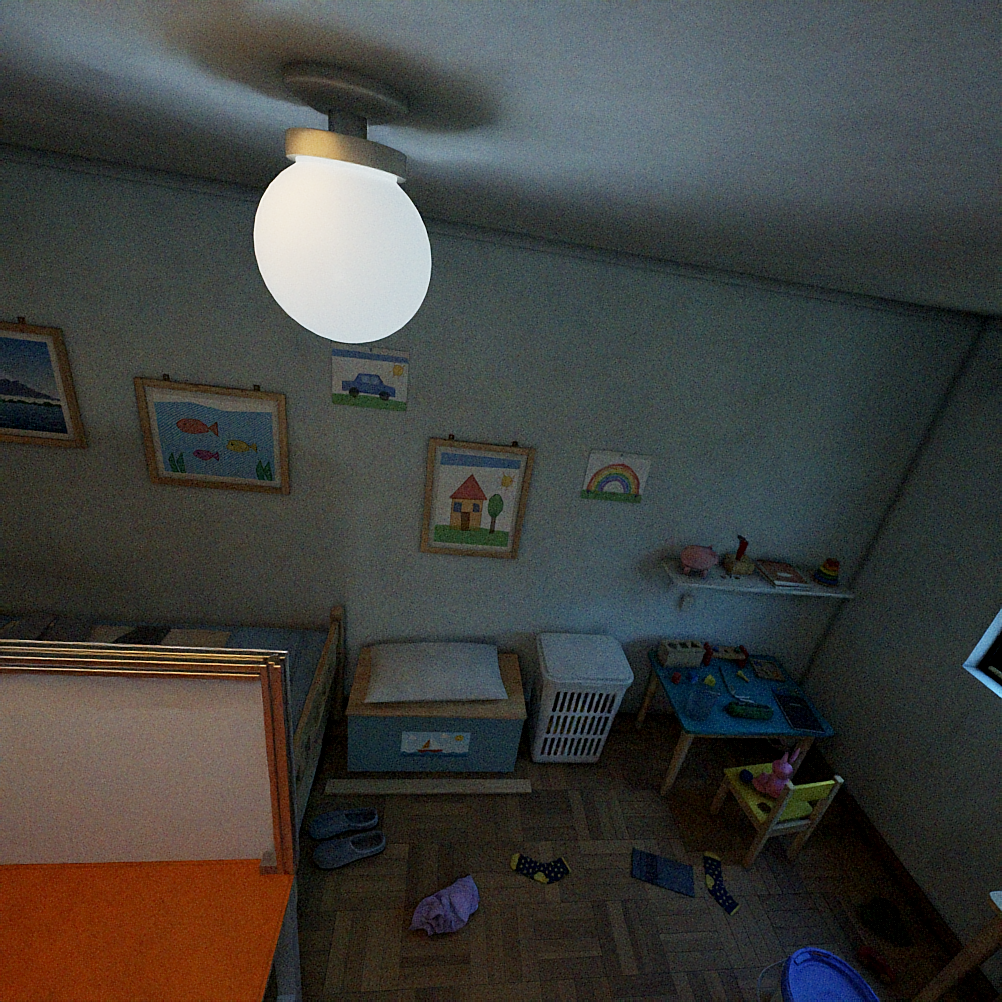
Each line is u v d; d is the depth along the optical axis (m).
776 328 2.062
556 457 2.207
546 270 1.875
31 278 1.713
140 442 1.989
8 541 2.107
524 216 1.211
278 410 1.975
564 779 2.508
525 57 0.313
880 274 1.194
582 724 2.456
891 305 2.059
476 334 1.947
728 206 0.678
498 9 0.260
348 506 2.203
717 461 2.300
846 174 0.446
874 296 2.019
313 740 2.015
